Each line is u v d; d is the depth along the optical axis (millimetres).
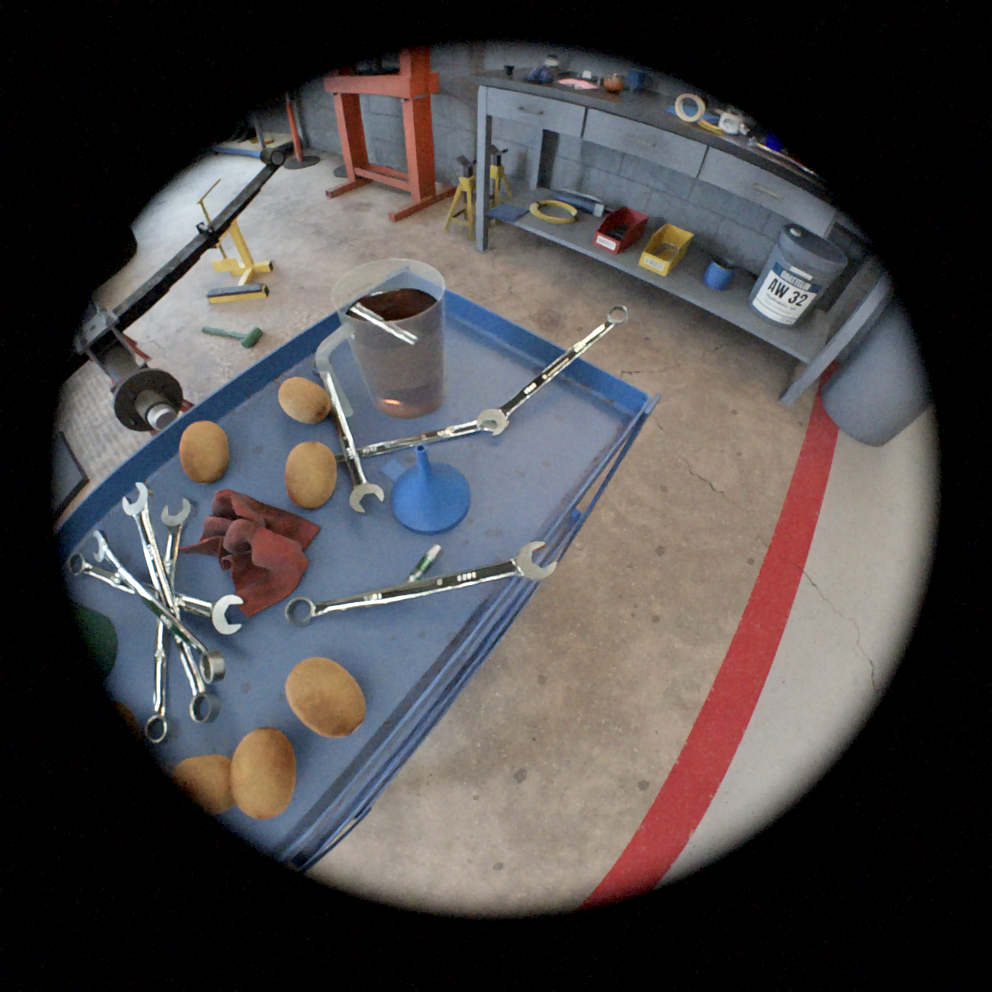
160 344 1691
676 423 1559
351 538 394
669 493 1389
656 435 1522
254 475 426
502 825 874
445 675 309
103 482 368
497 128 2103
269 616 350
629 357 1747
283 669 327
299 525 392
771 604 1188
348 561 382
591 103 1247
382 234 2224
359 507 388
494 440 465
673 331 1866
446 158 2457
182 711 299
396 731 276
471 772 935
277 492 416
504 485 434
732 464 1469
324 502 399
